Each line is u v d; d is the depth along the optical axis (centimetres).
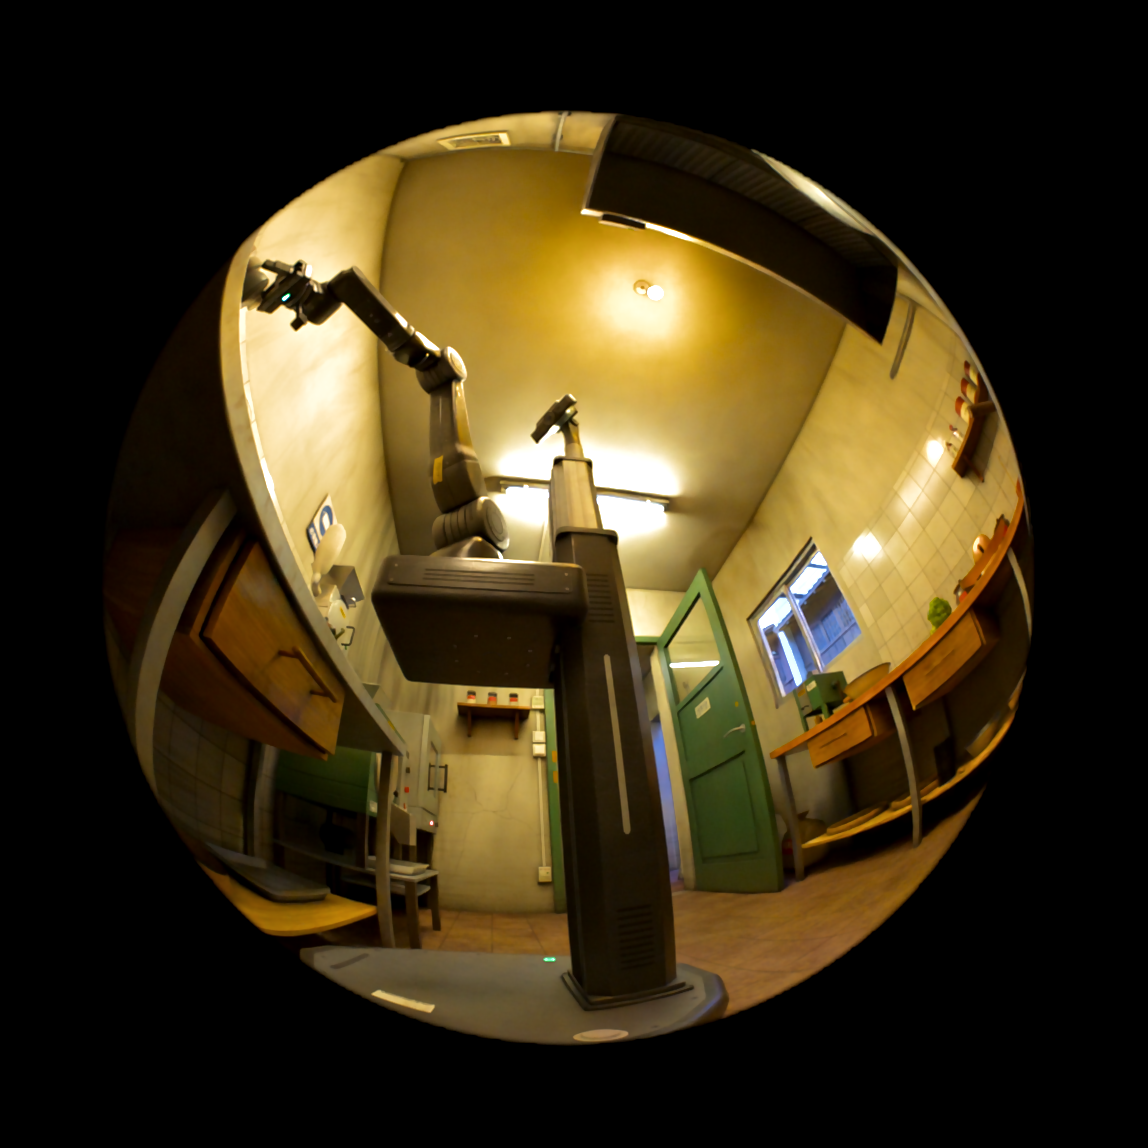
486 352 189.4
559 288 162.3
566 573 52.2
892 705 100.7
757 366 196.6
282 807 87.7
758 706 267.2
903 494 142.5
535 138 66.8
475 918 142.2
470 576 49.4
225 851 38.2
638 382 209.6
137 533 26.6
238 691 32.2
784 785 154.2
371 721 80.7
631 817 36.4
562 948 92.2
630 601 351.3
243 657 31.4
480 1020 11.9
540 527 297.4
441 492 70.2
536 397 215.1
